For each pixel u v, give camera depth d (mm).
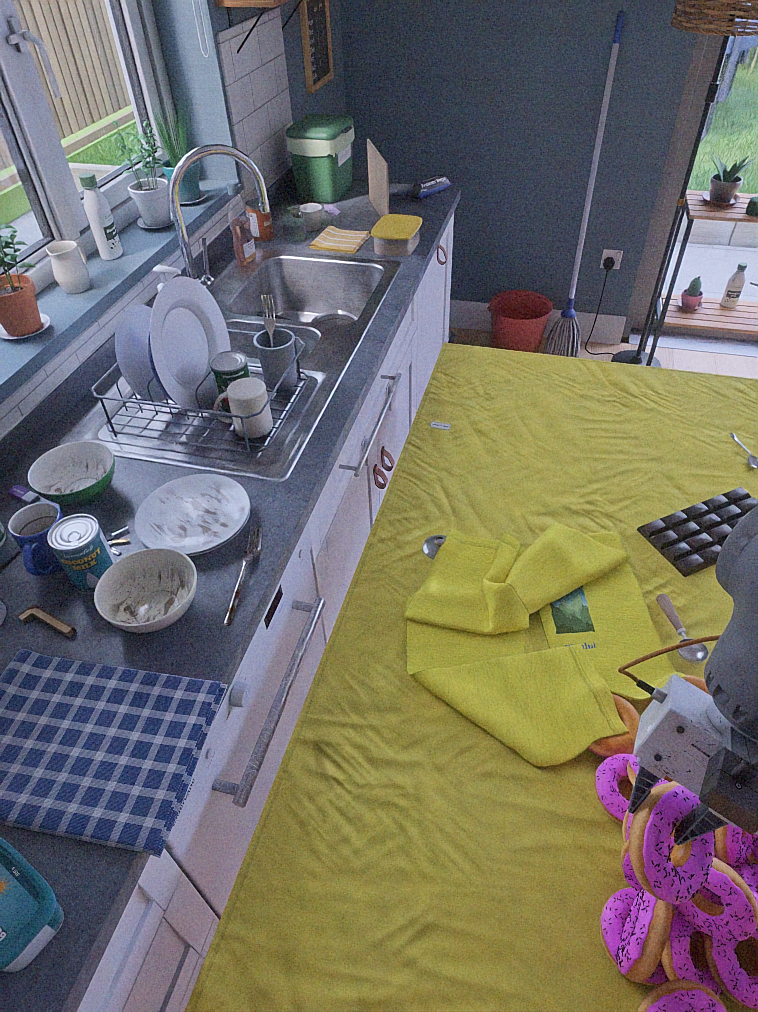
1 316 1323
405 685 1119
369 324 1654
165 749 865
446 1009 803
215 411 1318
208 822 1033
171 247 1730
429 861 922
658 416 1635
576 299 3174
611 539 1325
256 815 1263
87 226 1668
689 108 2654
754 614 507
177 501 1193
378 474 1775
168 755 858
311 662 1474
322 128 2100
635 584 1256
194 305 1342
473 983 821
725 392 1700
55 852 783
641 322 3315
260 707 1187
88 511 1198
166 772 841
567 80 2576
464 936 857
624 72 2514
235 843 1172
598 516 1393
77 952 710
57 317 1434
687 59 2439
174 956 1006
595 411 1656
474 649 1162
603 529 1366
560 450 1551
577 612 1213
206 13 1730
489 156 2834
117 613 999
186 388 1326
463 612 1206
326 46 2494
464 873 910
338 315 1920
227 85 1859
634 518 1387
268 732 1081
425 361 2355
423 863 920
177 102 1905
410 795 987
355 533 1725
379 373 1705
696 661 1108
